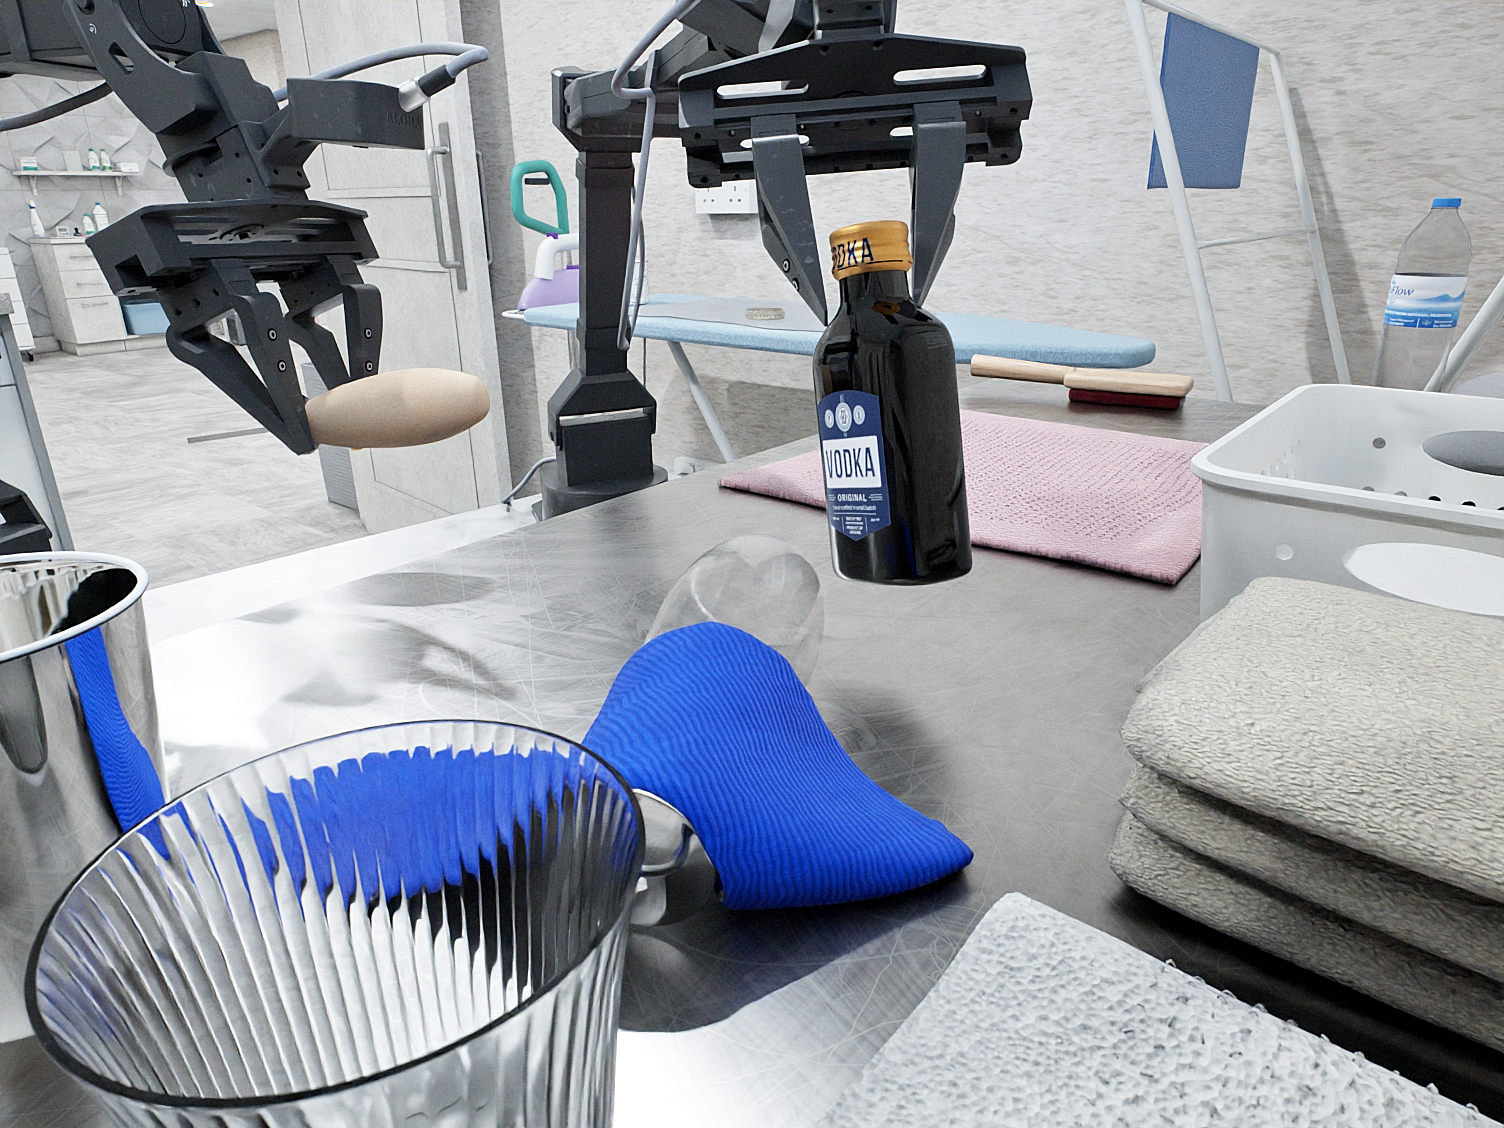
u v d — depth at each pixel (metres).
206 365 0.455
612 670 0.405
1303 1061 0.188
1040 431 0.782
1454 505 0.341
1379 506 0.353
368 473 3.147
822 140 0.447
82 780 0.218
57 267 7.075
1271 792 0.233
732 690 0.283
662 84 0.636
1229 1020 0.198
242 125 0.446
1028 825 0.302
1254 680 0.266
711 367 2.156
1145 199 1.489
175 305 0.444
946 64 0.413
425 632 0.443
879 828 0.274
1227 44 1.128
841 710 0.371
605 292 0.859
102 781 0.223
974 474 0.667
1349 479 0.559
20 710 0.203
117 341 7.506
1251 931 0.247
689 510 0.611
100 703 0.219
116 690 0.223
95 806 0.222
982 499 0.613
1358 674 0.270
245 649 0.429
